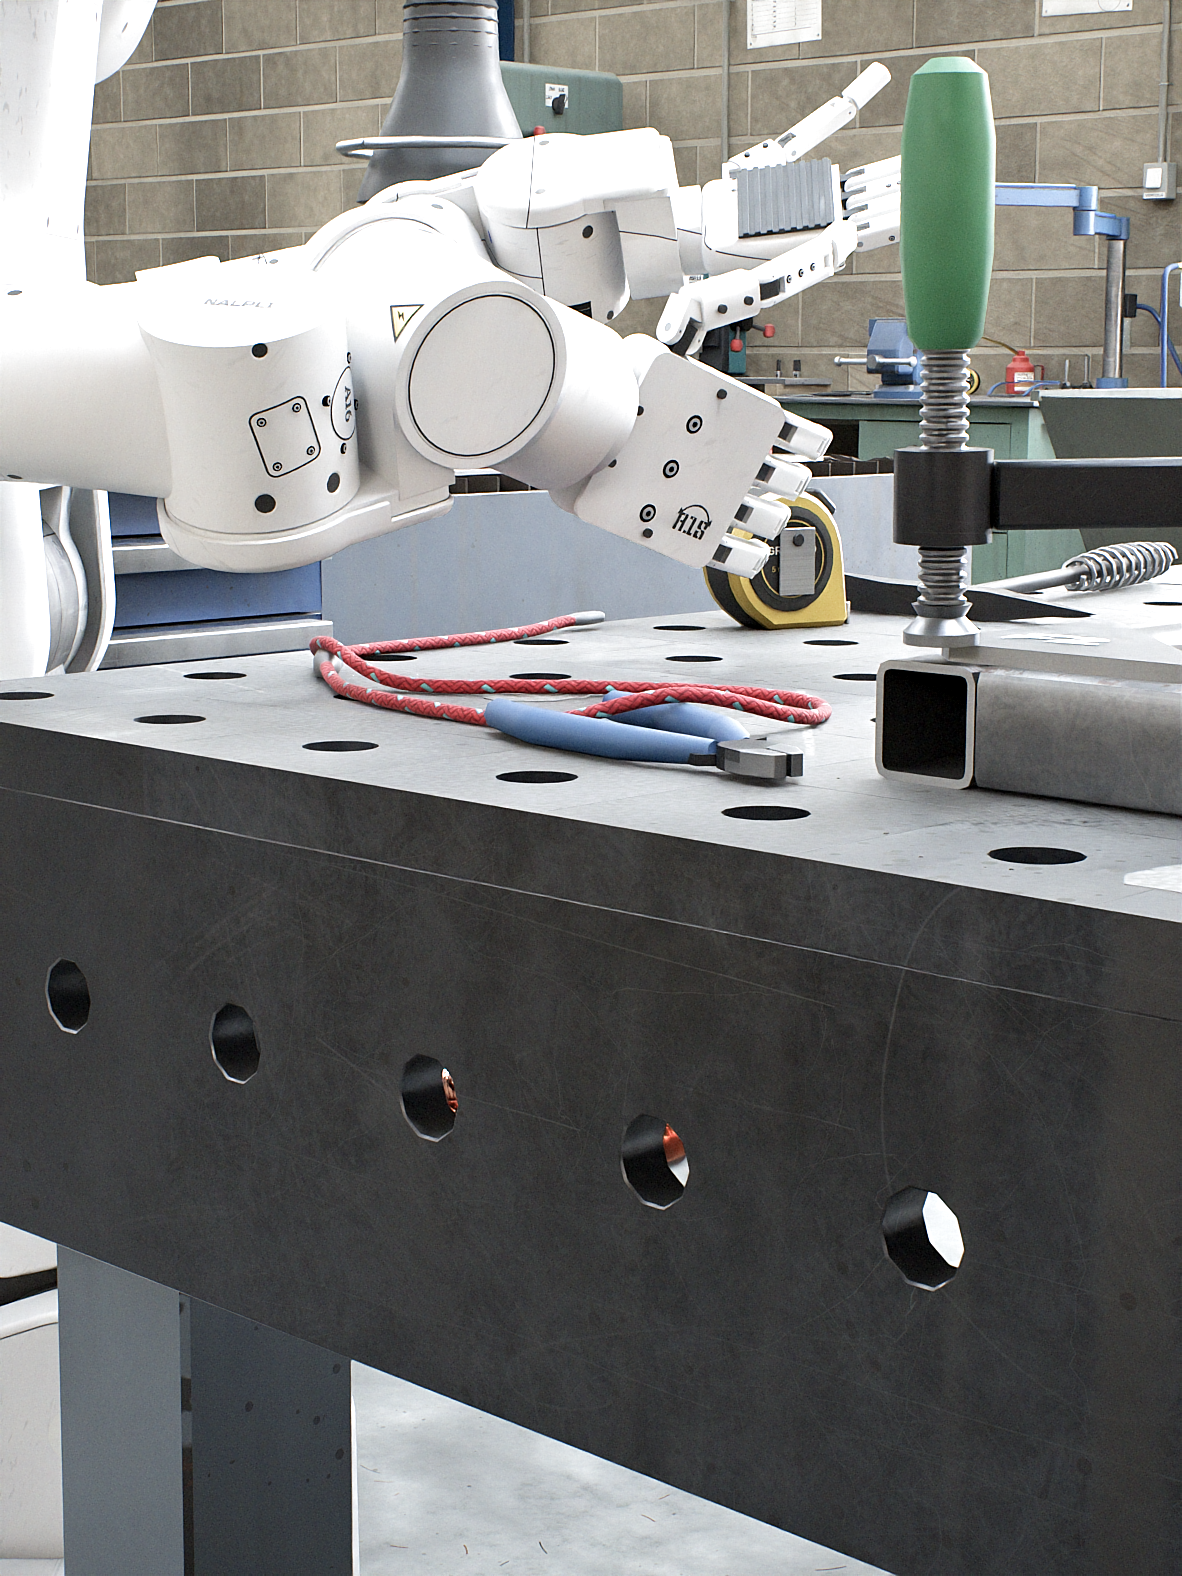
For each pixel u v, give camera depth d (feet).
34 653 4.316
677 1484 2.685
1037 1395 2.362
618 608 12.799
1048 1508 2.367
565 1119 2.741
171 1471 3.607
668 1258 2.660
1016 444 21.091
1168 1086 2.233
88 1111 3.333
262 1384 3.661
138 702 3.565
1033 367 23.323
